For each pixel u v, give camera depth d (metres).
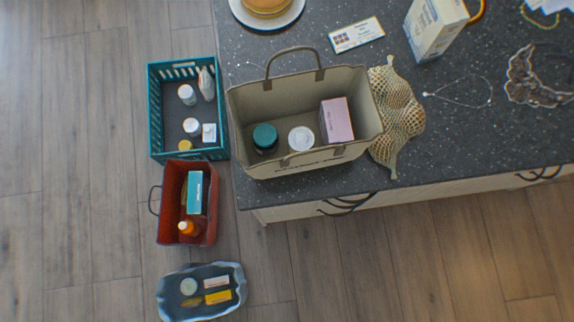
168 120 2.127
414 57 1.203
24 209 2.047
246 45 1.225
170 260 1.972
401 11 1.239
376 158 1.134
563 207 1.988
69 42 2.260
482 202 2.003
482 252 1.947
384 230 1.982
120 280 1.956
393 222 1.990
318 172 1.129
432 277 1.926
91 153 2.107
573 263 1.926
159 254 1.980
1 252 2.000
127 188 2.060
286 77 0.946
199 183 1.768
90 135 2.130
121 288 1.947
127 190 2.058
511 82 1.174
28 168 2.096
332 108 1.030
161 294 1.812
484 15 1.230
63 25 2.286
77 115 2.158
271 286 1.933
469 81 1.181
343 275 1.937
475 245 1.956
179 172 1.984
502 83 1.178
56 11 2.308
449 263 1.939
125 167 2.086
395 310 1.896
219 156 2.027
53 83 2.204
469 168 1.122
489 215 1.987
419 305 1.898
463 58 1.199
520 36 1.211
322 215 2.006
